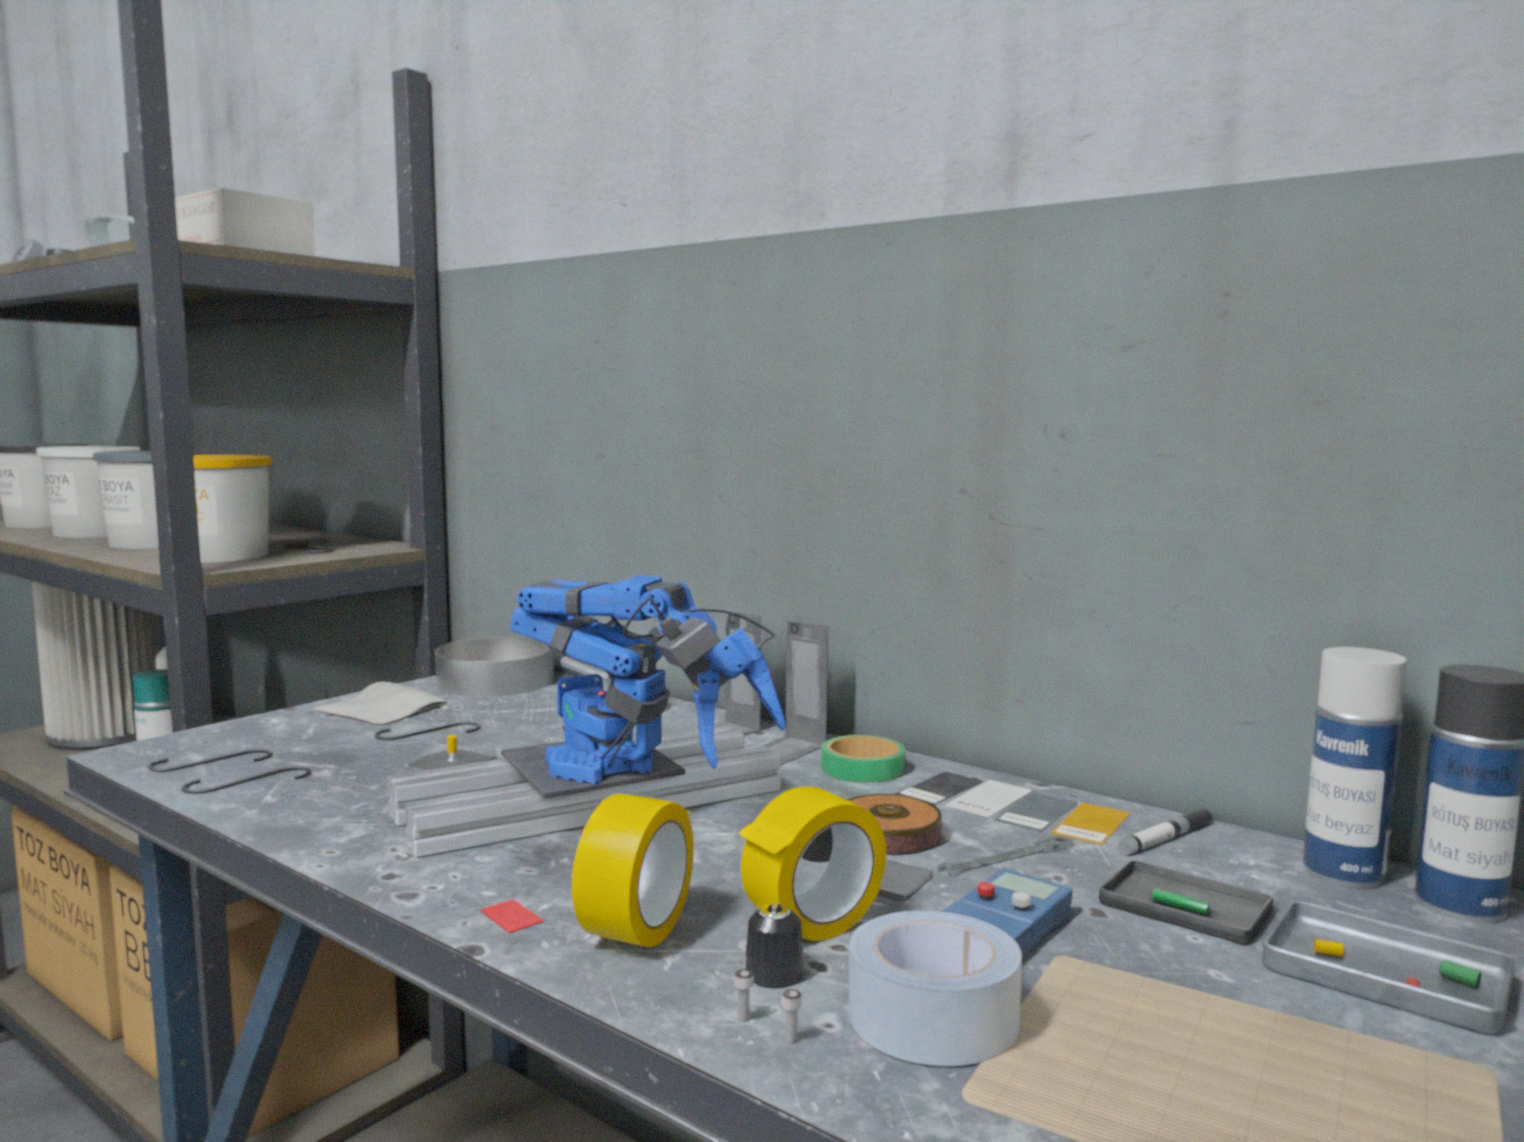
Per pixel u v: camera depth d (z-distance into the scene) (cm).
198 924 157.3
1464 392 94.5
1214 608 109.4
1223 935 85.6
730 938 85.3
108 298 211.9
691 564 151.7
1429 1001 74.6
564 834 105.7
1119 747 117.1
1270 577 105.9
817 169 131.8
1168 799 114.5
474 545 180.6
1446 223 93.9
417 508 180.6
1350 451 100.4
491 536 177.6
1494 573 94.7
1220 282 105.6
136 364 247.9
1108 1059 69.5
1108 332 112.7
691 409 148.4
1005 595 123.2
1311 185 99.9
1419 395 96.6
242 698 235.5
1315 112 99.0
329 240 195.9
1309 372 101.7
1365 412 99.3
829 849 99.6
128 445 255.1
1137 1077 67.7
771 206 136.6
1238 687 108.9
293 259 158.4
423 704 146.6
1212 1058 69.7
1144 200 109.0
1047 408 117.6
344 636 207.9
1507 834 87.9
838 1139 62.3
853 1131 62.7
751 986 73.3
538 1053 185.9
